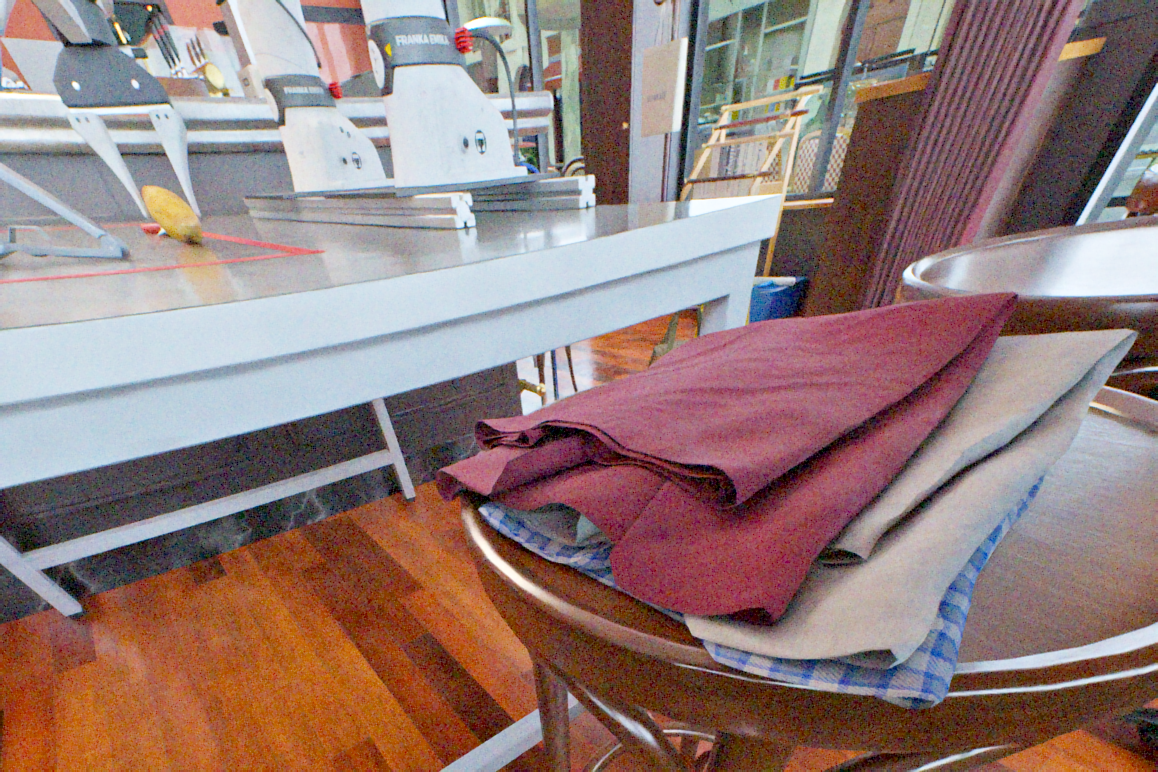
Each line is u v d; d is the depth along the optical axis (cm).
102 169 132.3
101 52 63.4
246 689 135.9
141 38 841.3
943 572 14.8
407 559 178.7
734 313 63.3
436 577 168.8
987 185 213.9
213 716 129.6
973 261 57.4
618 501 20.1
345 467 188.3
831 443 22.8
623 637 17.5
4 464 32.6
